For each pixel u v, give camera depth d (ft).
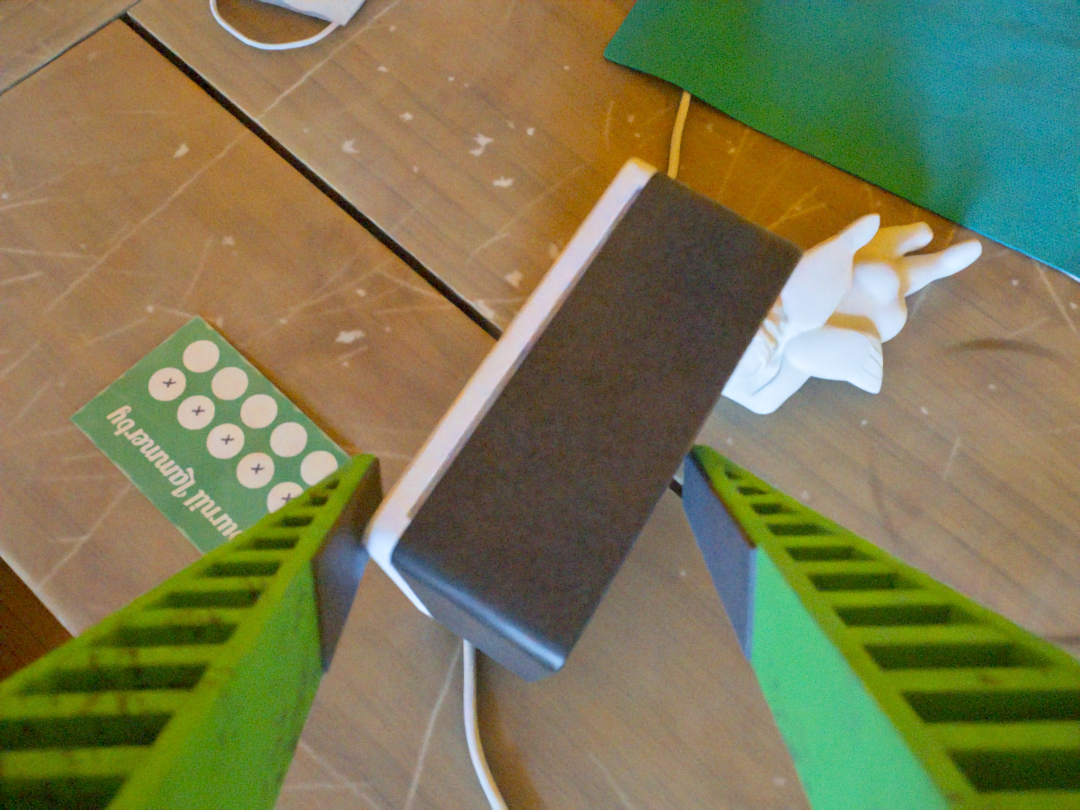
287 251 0.979
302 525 0.441
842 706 0.286
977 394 0.952
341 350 0.937
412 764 0.787
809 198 1.039
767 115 1.077
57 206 0.986
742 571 0.404
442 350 0.942
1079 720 0.270
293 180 1.015
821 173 1.053
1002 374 0.962
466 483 0.473
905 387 0.951
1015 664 0.297
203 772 0.259
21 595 3.103
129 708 0.267
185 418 0.896
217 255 0.973
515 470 0.478
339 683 0.810
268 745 0.321
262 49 1.082
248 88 1.059
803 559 0.384
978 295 0.999
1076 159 1.070
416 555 0.458
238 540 0.404
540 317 0.514
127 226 0.981
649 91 1.088
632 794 0.787
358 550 0.476
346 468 0.518
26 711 0.268
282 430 0.896
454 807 0.776
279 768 0.334
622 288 0.524
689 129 1.069
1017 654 0.295
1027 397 0.953
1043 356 0.973
